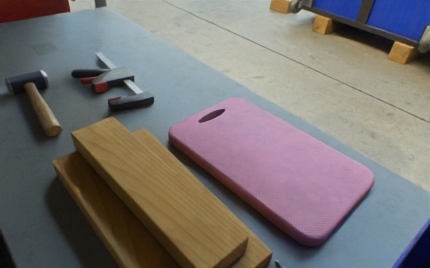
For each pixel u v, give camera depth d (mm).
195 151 666
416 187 666
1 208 557
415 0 1539
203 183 634
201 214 481
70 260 491
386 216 600
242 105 816
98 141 597
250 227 560
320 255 527
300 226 535
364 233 567
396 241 558
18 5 1304
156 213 477
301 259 519
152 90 899
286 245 537
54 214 554
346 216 594
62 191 595
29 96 796
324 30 1900
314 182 618
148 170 546
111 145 590
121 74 911
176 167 610
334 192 601
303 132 743
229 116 774
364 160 722
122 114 799
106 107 819
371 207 615
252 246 488
